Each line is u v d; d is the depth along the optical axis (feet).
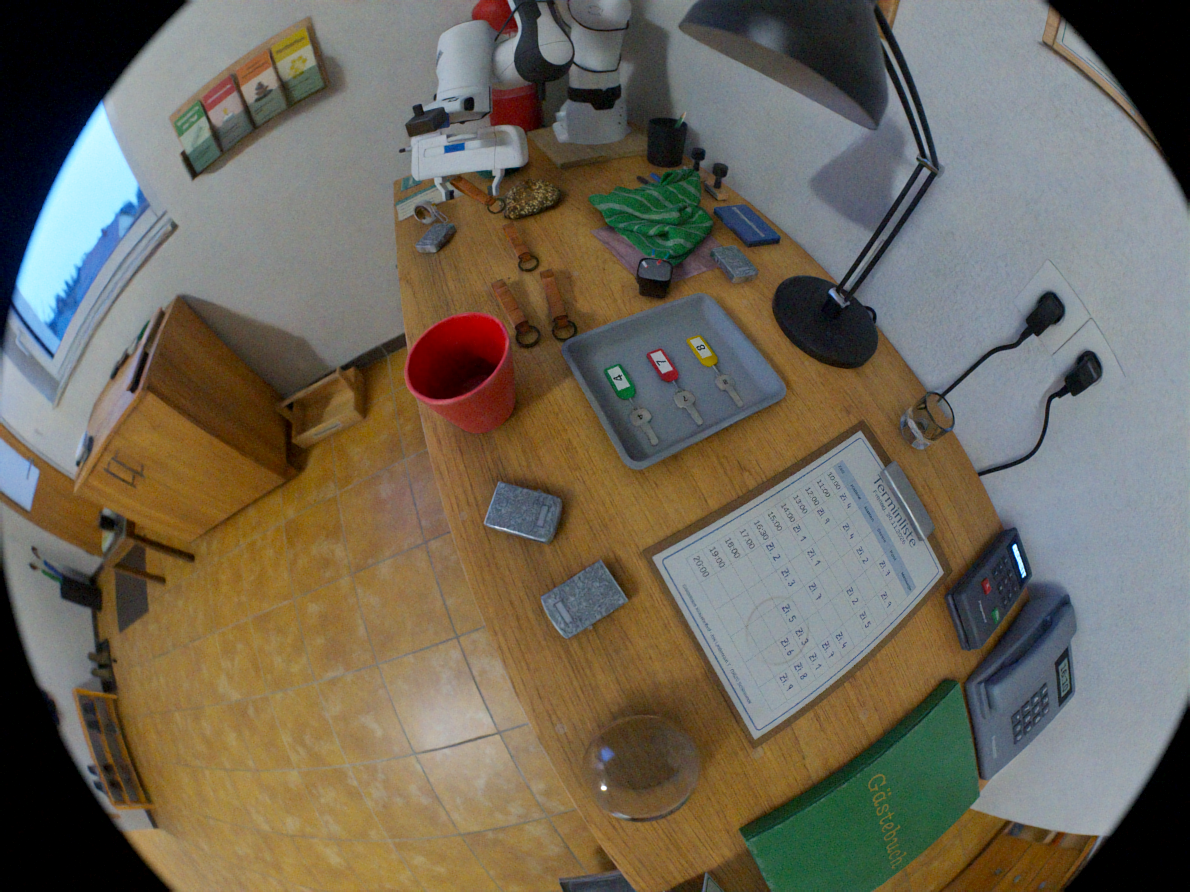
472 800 2.530
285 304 3.033
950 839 1.733
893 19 0.475
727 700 0.964
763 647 1.025
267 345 3.259
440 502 3.774
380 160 2.413
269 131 1.446
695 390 1.384
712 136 1.968
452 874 2.052
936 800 0.643
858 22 0.238
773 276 1.676
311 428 4.100
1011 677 0.716
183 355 1.994
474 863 2.166
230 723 2.371
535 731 0.934
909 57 0.586
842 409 1.374
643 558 1.155
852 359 1.415
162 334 1.655
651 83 2.091
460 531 1.181
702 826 0.791
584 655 1.035
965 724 0.764
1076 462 0.737
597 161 2.168
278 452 3.533
